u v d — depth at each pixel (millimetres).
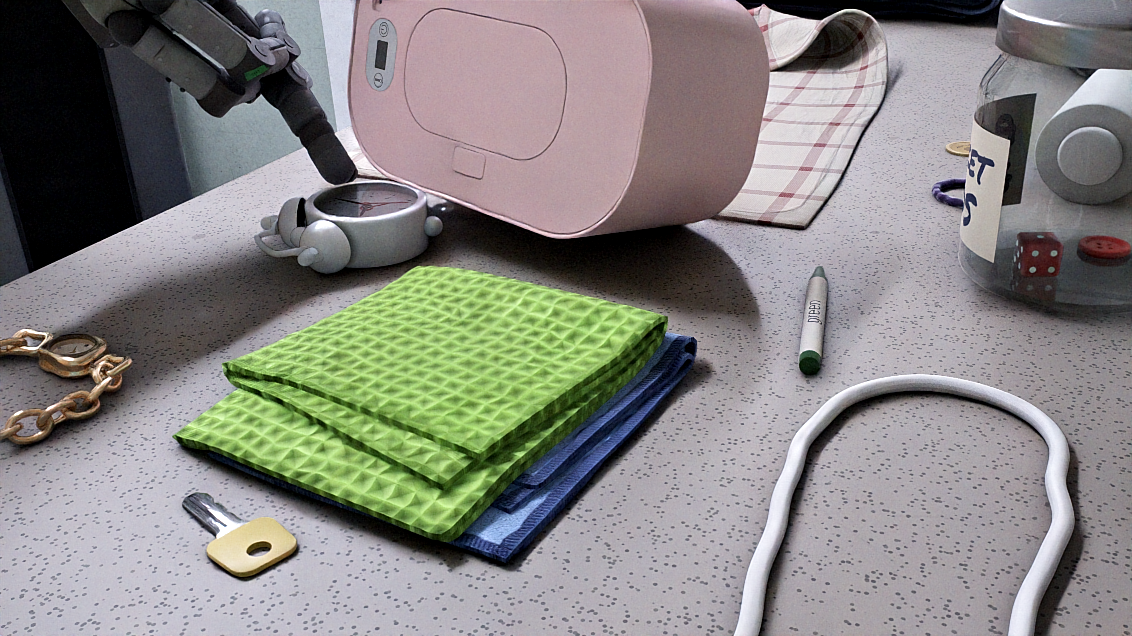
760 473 363
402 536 342
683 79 470
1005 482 353
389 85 565
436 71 540
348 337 427
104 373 433
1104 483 350
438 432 362
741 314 469
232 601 318
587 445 373
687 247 538
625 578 319
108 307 505
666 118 469
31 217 1217
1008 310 461
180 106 2749
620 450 379
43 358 450
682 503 350
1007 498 345
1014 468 360
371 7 567
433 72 541
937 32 930
